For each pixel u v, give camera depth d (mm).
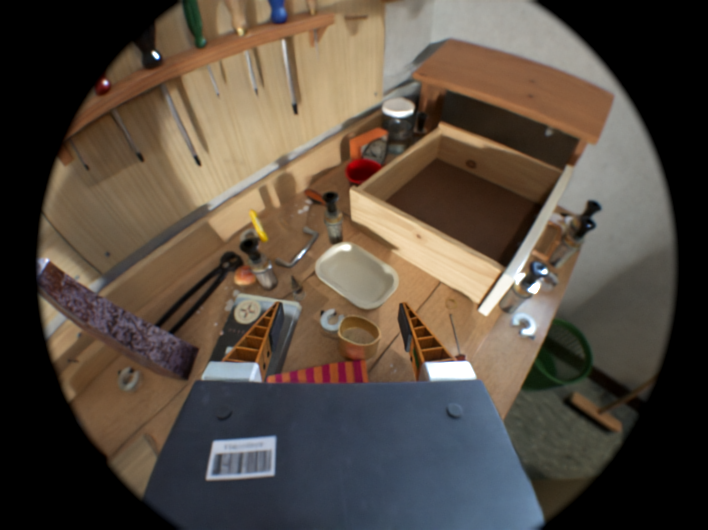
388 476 84
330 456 89
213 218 526
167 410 389
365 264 528
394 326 465
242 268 499
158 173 400
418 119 654
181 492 73
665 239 643
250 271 462
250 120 473
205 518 68
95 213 353
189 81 361
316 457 88
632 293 820
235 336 438
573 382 914
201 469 81
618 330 941
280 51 439
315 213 628
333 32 492
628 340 929
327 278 489
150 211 420
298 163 621
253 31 358
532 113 560
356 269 533
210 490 76
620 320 911
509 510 72
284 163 619
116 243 400
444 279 503
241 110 450
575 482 657
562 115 538
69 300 235
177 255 505
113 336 288
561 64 589
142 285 475
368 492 79
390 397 111
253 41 353
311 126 589
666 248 653
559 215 593
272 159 559
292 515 72
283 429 97
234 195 562
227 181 506
